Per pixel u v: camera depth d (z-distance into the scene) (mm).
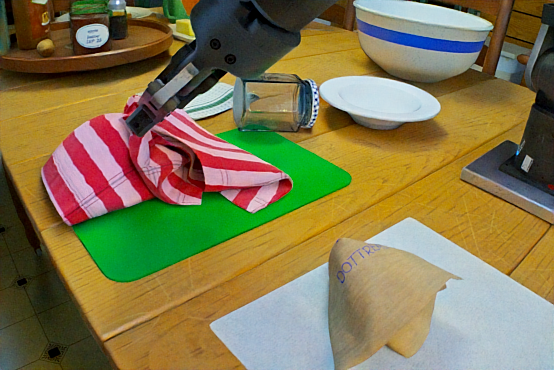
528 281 353
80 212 372
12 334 1114
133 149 398
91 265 342
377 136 591
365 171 505
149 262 348
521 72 2162
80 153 391
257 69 320
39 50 717
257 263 362
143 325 295
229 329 297
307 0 280
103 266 339
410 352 280
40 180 446
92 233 373
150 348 278
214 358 276
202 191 443
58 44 813
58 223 387
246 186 442
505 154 537
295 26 300
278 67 841
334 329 290
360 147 558
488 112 716
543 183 466
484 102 761
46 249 367
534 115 454
